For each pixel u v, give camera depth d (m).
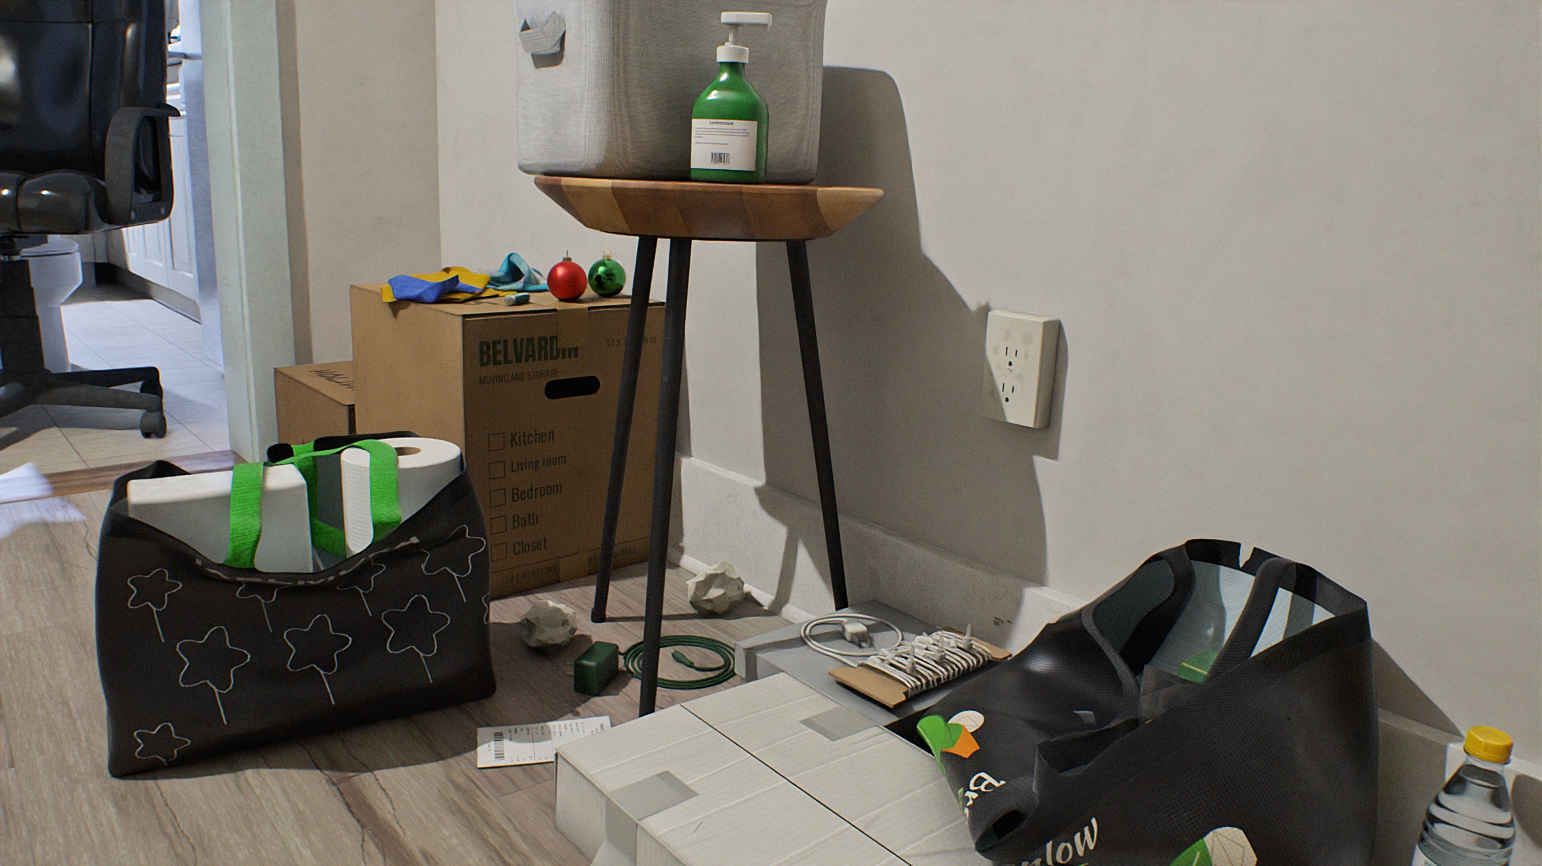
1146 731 0.776
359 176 2.078
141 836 0.935
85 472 1.966
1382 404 0.888
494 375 1.423
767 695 1.072
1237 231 0.963
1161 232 1.019
